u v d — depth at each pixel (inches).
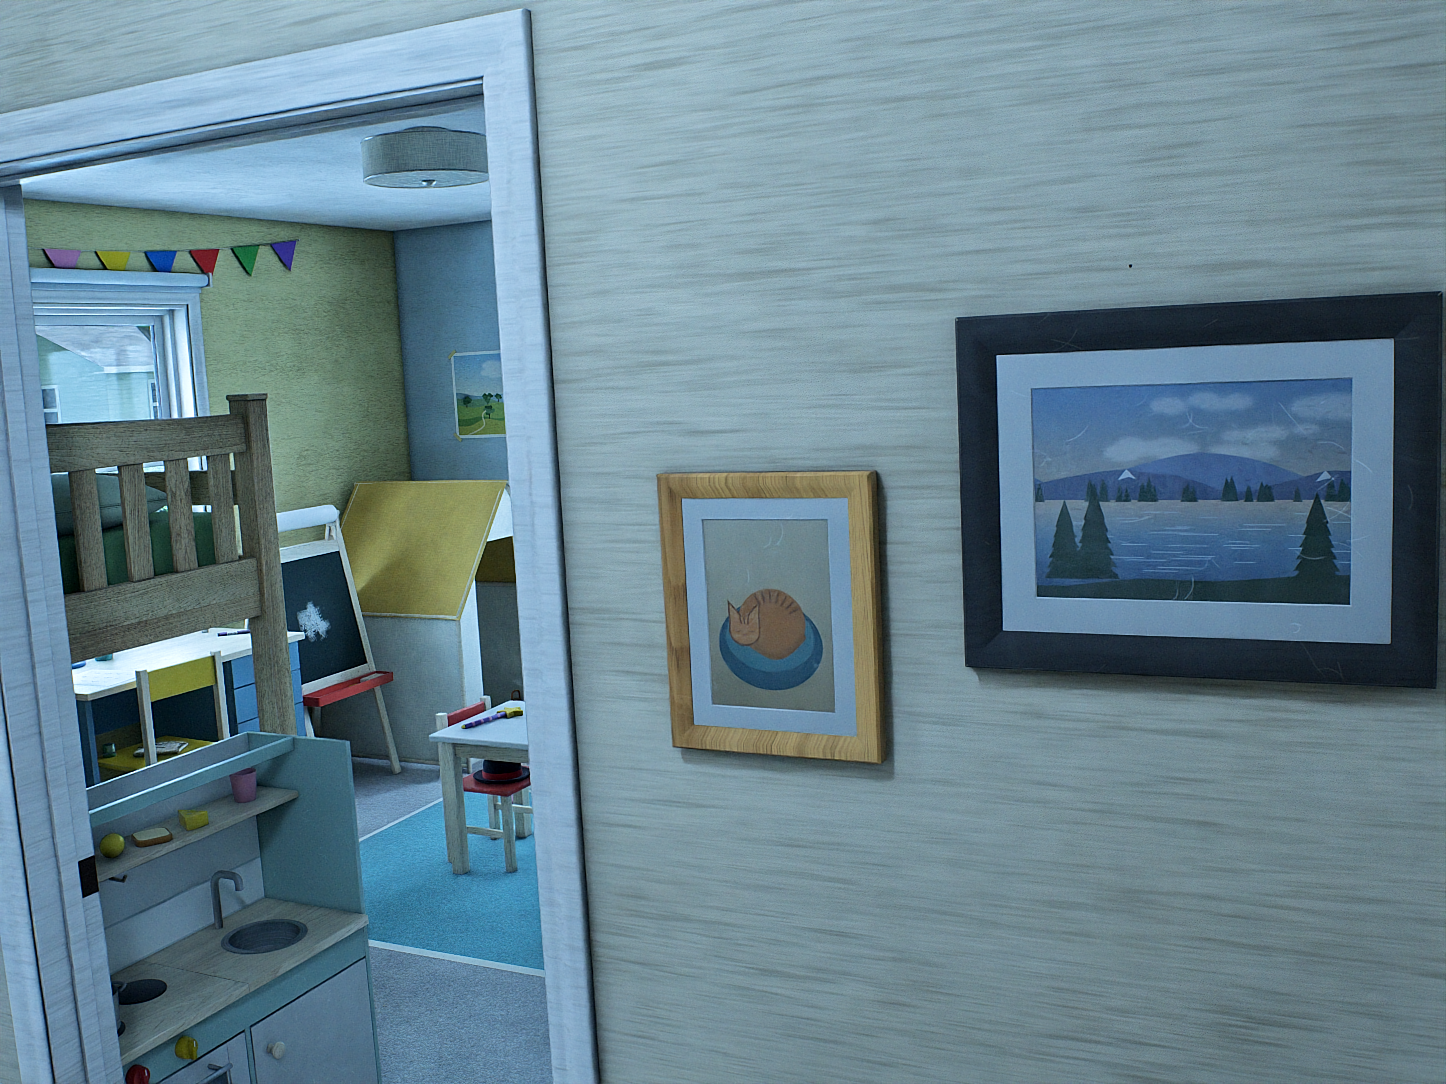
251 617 127.82
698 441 57.90
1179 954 52.15
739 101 55.03
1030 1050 55.28
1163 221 48.80
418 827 208.15
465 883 184.17
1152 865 52.14
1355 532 47.01
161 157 72.10
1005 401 51.60
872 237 53.47
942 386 53.11
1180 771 51.21
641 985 62.96
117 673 191.24
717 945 60.92
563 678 61.71
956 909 55.82
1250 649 48.93
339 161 180.47
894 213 52.96
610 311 58.83
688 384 57.73
